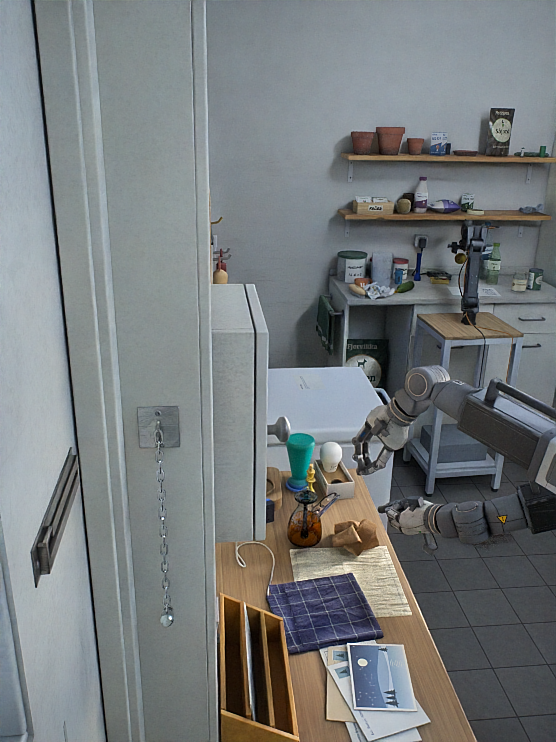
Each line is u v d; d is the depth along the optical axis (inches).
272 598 53.88
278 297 153.12
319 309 149.62
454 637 96.97
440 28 136.18
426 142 144.08
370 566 58.04
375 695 44.96
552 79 142.10
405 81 139.15
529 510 48.94
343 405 90.93
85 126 20.70
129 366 25.09
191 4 21.26
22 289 17.49
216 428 31.19
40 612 18.66
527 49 139.40
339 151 142.84
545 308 139.06
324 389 95.96
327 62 136.25
